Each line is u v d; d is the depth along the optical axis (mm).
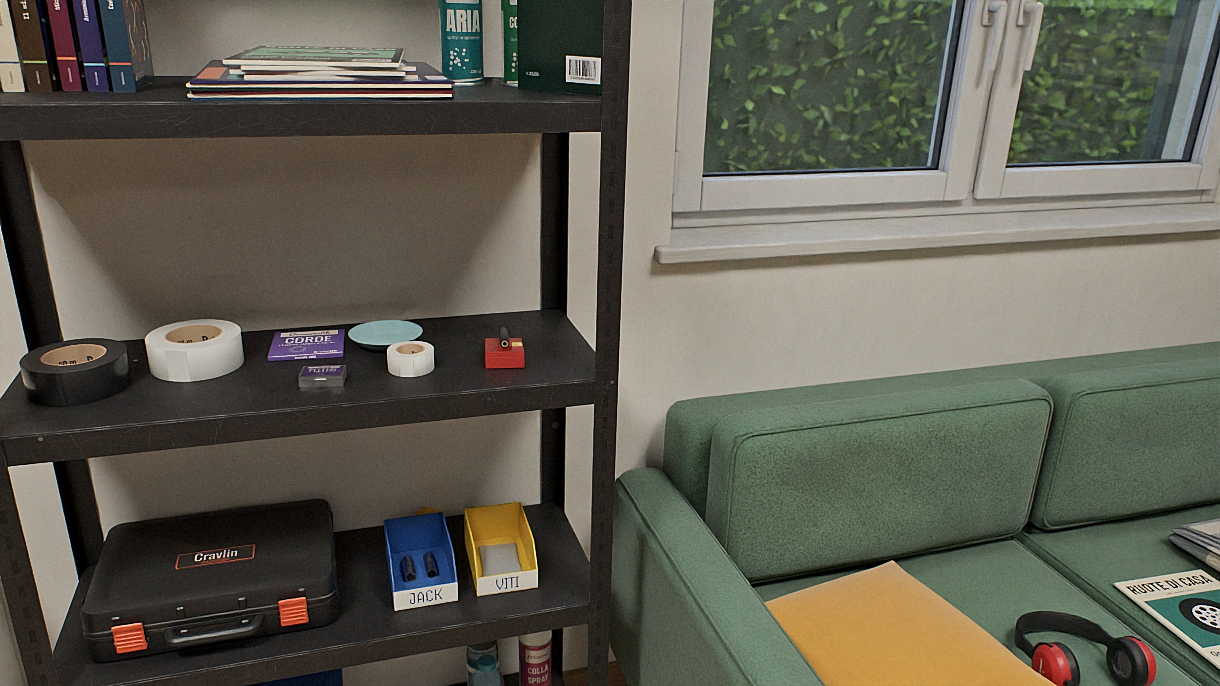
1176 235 2112
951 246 1890
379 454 1693
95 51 1131
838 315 1900
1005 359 2087
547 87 1315
